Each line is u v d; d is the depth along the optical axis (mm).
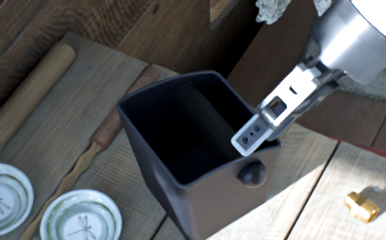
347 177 1015
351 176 1015
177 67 1629
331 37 720
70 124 1086
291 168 1027
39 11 1114
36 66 1107
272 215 989
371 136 1564
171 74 1126
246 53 1703
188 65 1678
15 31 1075
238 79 1664
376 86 1616
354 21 709
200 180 839
